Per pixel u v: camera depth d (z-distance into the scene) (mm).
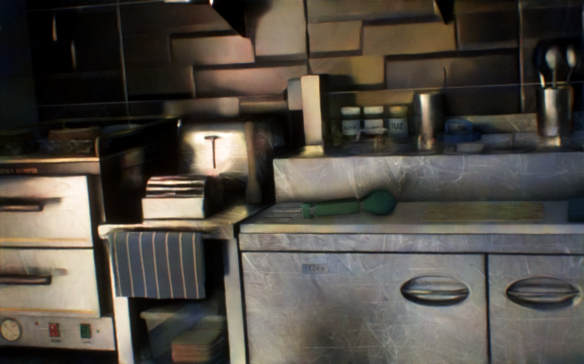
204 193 2246
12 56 2953
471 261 1998
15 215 2360
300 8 2755
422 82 2685
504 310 1995
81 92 3023
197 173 2574
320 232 2088
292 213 2226
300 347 2154
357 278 2083
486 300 2004
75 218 2308
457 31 2631
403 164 2278
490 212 2083
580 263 1930
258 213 2306
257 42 2814
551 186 2180
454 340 2039
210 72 2875
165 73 2924
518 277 1972
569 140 2287
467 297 2013
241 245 2150
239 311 2213
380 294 2073
